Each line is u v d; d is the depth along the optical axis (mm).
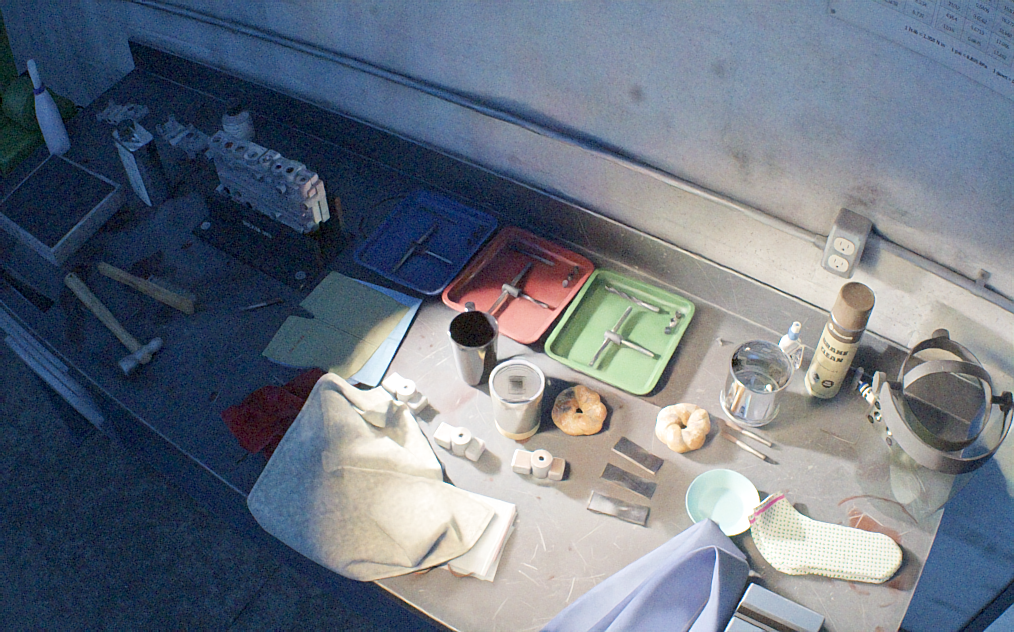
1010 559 1607
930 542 1280
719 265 1540
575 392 1466
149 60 2122
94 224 1760
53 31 2371
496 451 1424
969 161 1117
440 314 1609
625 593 1255
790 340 1467
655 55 1323
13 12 2463
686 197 1494
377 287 1646
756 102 1278
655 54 1322
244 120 1892
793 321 1523
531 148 1622
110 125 2023
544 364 1534
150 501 2329
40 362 1829
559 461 1385
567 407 1443
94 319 1614
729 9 1191
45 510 2289
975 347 1330
